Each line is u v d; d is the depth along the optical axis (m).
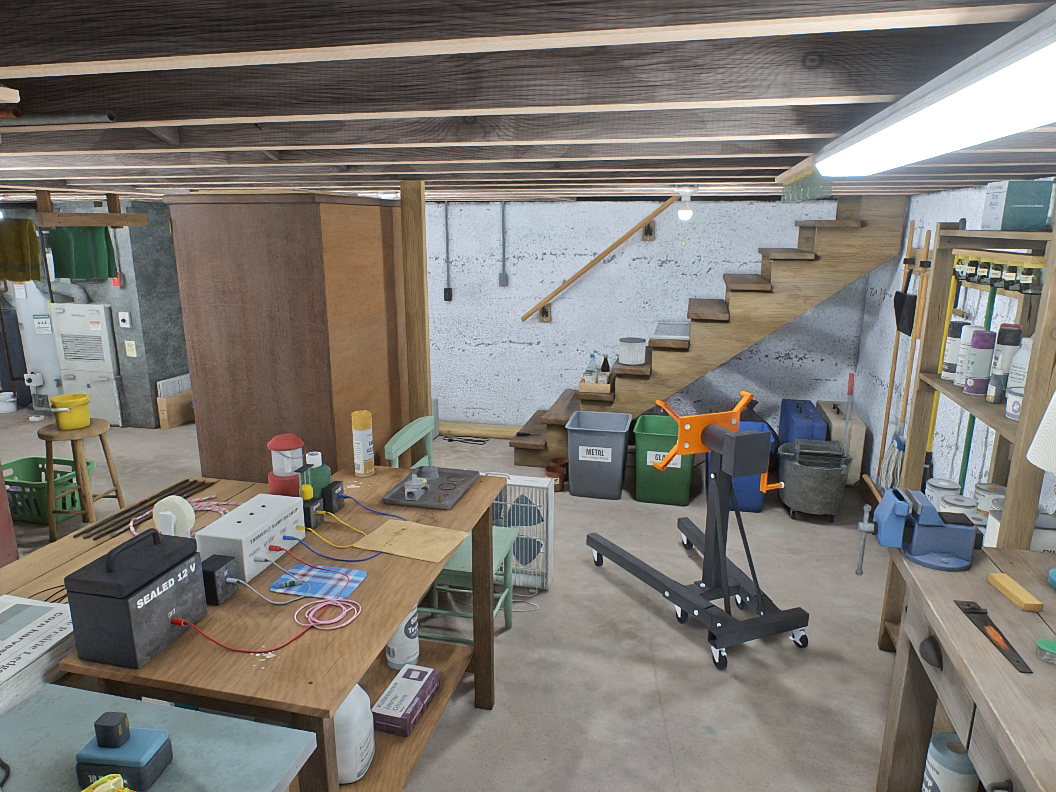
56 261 3.870
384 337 2.782
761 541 3.791
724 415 2.982
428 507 2.069
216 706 1.327
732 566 3.205
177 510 1.802
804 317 5.098
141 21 0.709
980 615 1.433
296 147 1.557
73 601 1.315
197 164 2.067
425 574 1.681
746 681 2.631
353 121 1.510
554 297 5.499
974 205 3.078
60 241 3.841
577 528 3.946
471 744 2.310
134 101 1.176
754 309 4.338
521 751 2.280
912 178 2.708
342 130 1.520
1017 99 0.582
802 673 2.679
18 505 3.959
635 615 3.072
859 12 0.562
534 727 2.388
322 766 1.300
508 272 5.534
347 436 2.528
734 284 4.283
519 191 3.877
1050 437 1.469
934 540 1.644
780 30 0.599
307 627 1.460
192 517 1.822
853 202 4.750
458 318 5.727
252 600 1.563
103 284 5.812
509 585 2.914
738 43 0.946
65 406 3.627
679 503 4.254
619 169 2.181
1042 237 1.693
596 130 1.401
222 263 2.363
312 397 2.405
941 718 2.235
